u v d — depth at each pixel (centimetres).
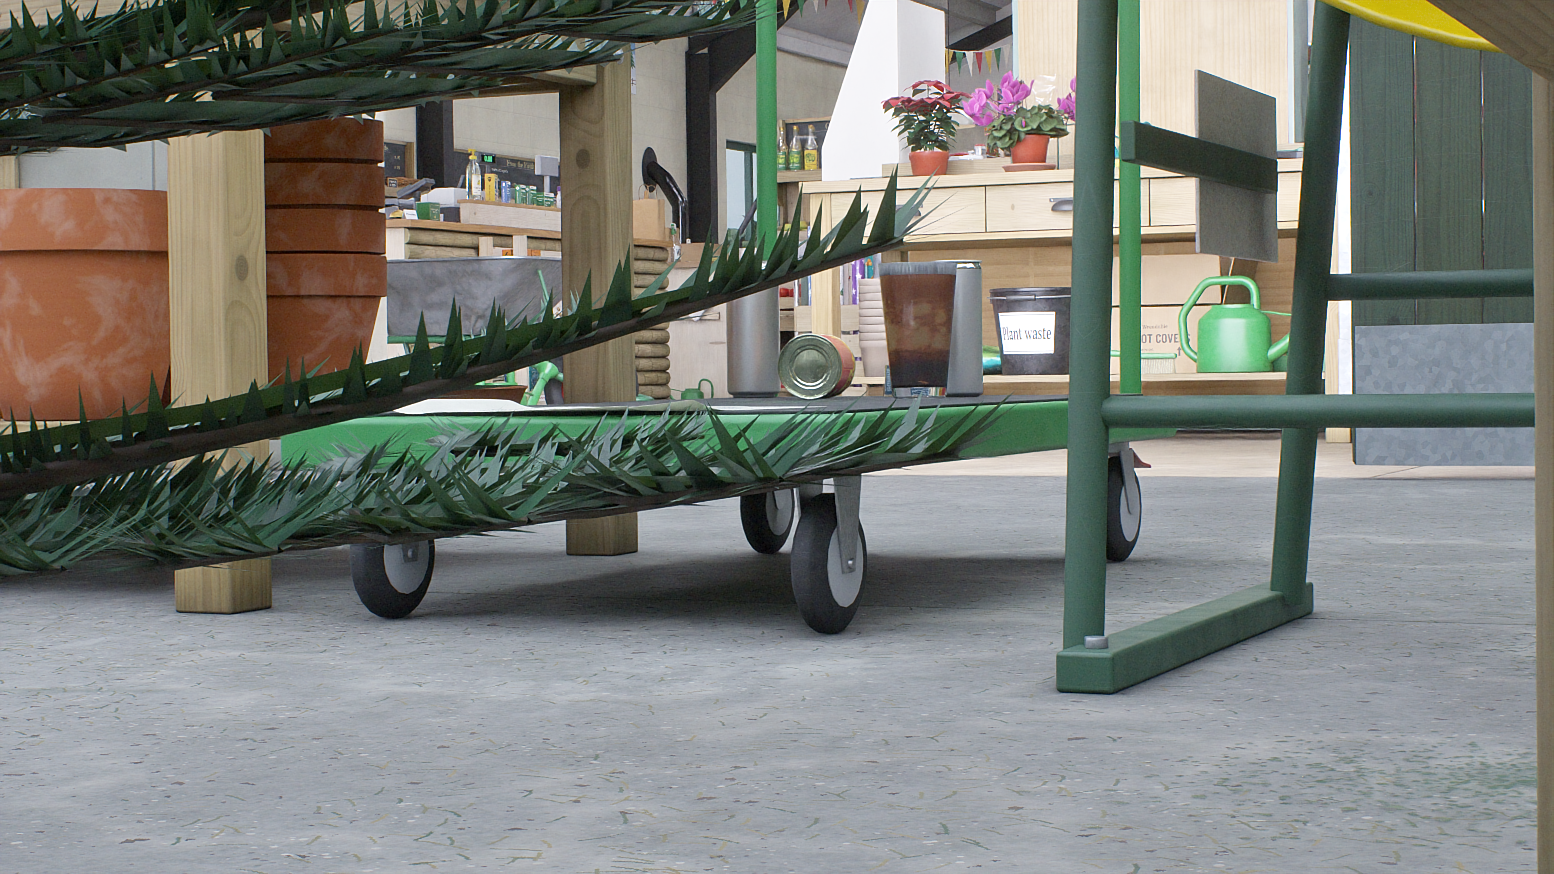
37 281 263.6
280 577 293.5
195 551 43.9
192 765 153.3
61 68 58.5
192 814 136.2
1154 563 296.2
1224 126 212.7
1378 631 219.1
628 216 323.2
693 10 2007.2
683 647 214.3
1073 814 132.6
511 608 251.5
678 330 1490.8
